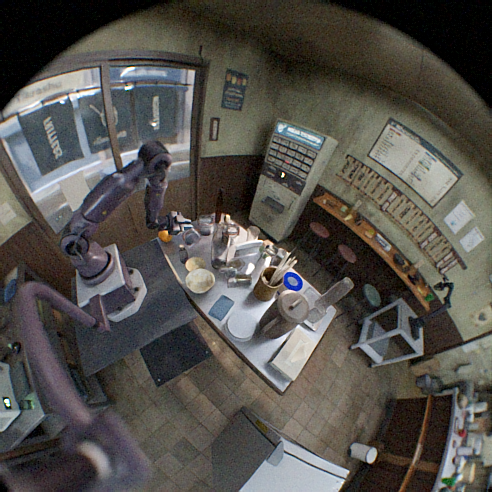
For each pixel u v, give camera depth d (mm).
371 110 673
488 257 531
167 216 554
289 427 1183
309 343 597
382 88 437
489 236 457
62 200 2109
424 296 1228
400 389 1567
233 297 681
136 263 621
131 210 1242
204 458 921
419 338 1002
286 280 684
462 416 506
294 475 408
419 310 1462
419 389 1619
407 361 1843
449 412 623
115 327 474
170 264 687
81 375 842
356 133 941
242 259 799
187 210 1872
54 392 61
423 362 1576
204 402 1171
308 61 539
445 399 755
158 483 699
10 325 358
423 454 561
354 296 2189
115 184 230
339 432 1203
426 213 927
